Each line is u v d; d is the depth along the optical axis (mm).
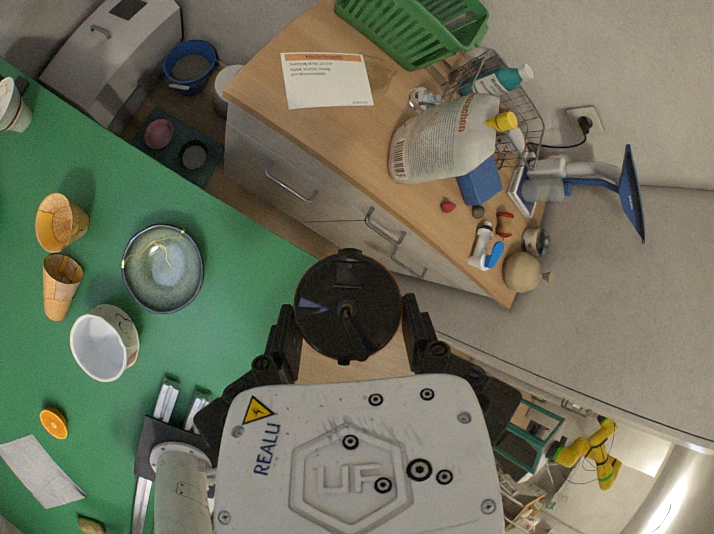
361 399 97
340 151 423
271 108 363
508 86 431
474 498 61
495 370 1809
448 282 863
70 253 281
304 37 361
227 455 78
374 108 439
